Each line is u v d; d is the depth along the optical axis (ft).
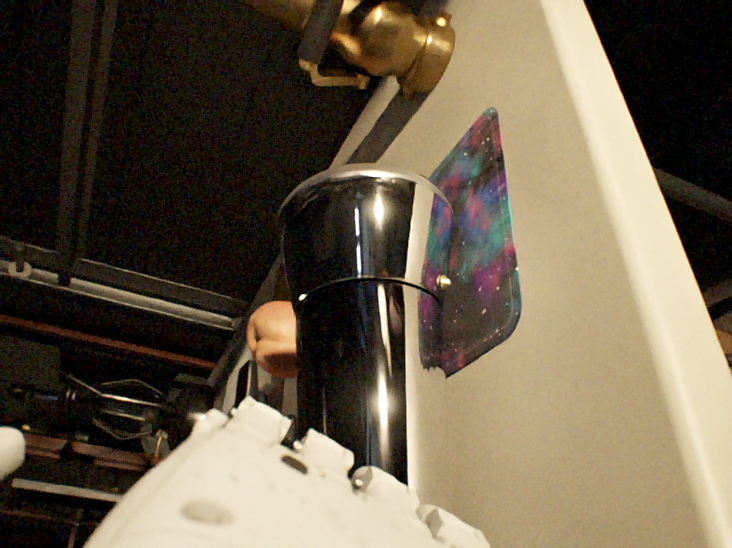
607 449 0.755
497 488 0.940
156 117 3.726
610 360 0.793
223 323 5.730
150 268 5.060
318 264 1.083
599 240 0.878
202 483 0.238
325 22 1.364
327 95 3.576
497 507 0.926
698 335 0.763
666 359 0.718
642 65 3.361
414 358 0.999
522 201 1.103
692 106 3.587
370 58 1.604
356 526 0.279
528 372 0.949
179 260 4.960
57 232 4.667
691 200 2.245
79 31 3.036
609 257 0.849
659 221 0.888
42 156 4.006
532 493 0.862
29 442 5.394
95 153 3.972
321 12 1.353
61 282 5.216
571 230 0.946
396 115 1.946
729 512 0.607
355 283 1.044
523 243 1.062
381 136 2.036
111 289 5.396
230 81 3.500
